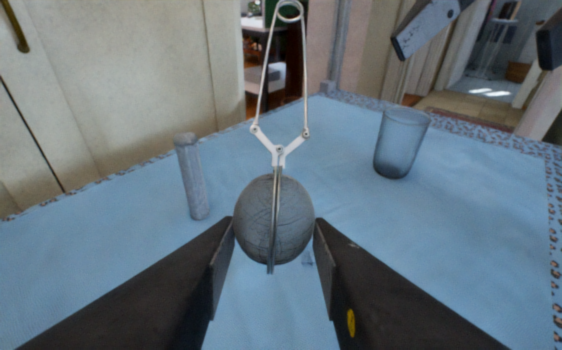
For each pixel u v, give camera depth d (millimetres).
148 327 60
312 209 128
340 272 89
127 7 526
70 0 458
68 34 473
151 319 63
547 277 338
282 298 301
